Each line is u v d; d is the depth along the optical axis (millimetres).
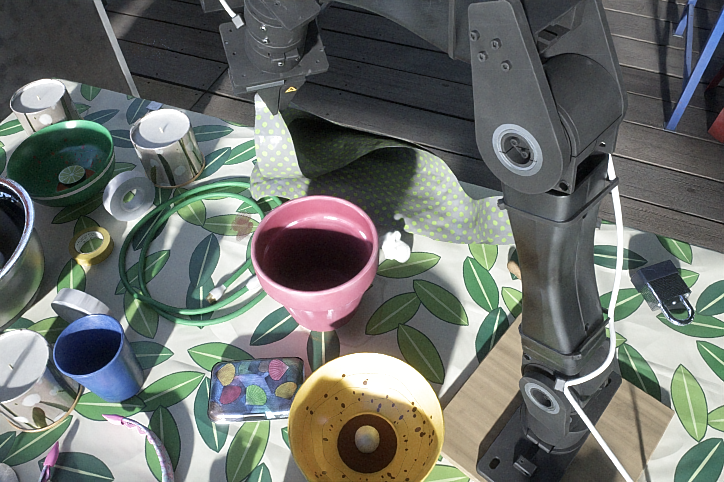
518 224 411
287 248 699
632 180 1842
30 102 887
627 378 653
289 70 594
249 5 502
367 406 632
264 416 623
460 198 801
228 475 601
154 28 2481
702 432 611
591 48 351
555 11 324
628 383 637
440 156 1934
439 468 599
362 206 792
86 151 883
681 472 587
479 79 339
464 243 773
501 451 587
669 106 2061
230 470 605
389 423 624
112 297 743
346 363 613
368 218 646
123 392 635
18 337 628
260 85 594
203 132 935
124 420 625
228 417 623
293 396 633
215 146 914
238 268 766
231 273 761
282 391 636
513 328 685
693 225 1720
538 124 326
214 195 840
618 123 365
